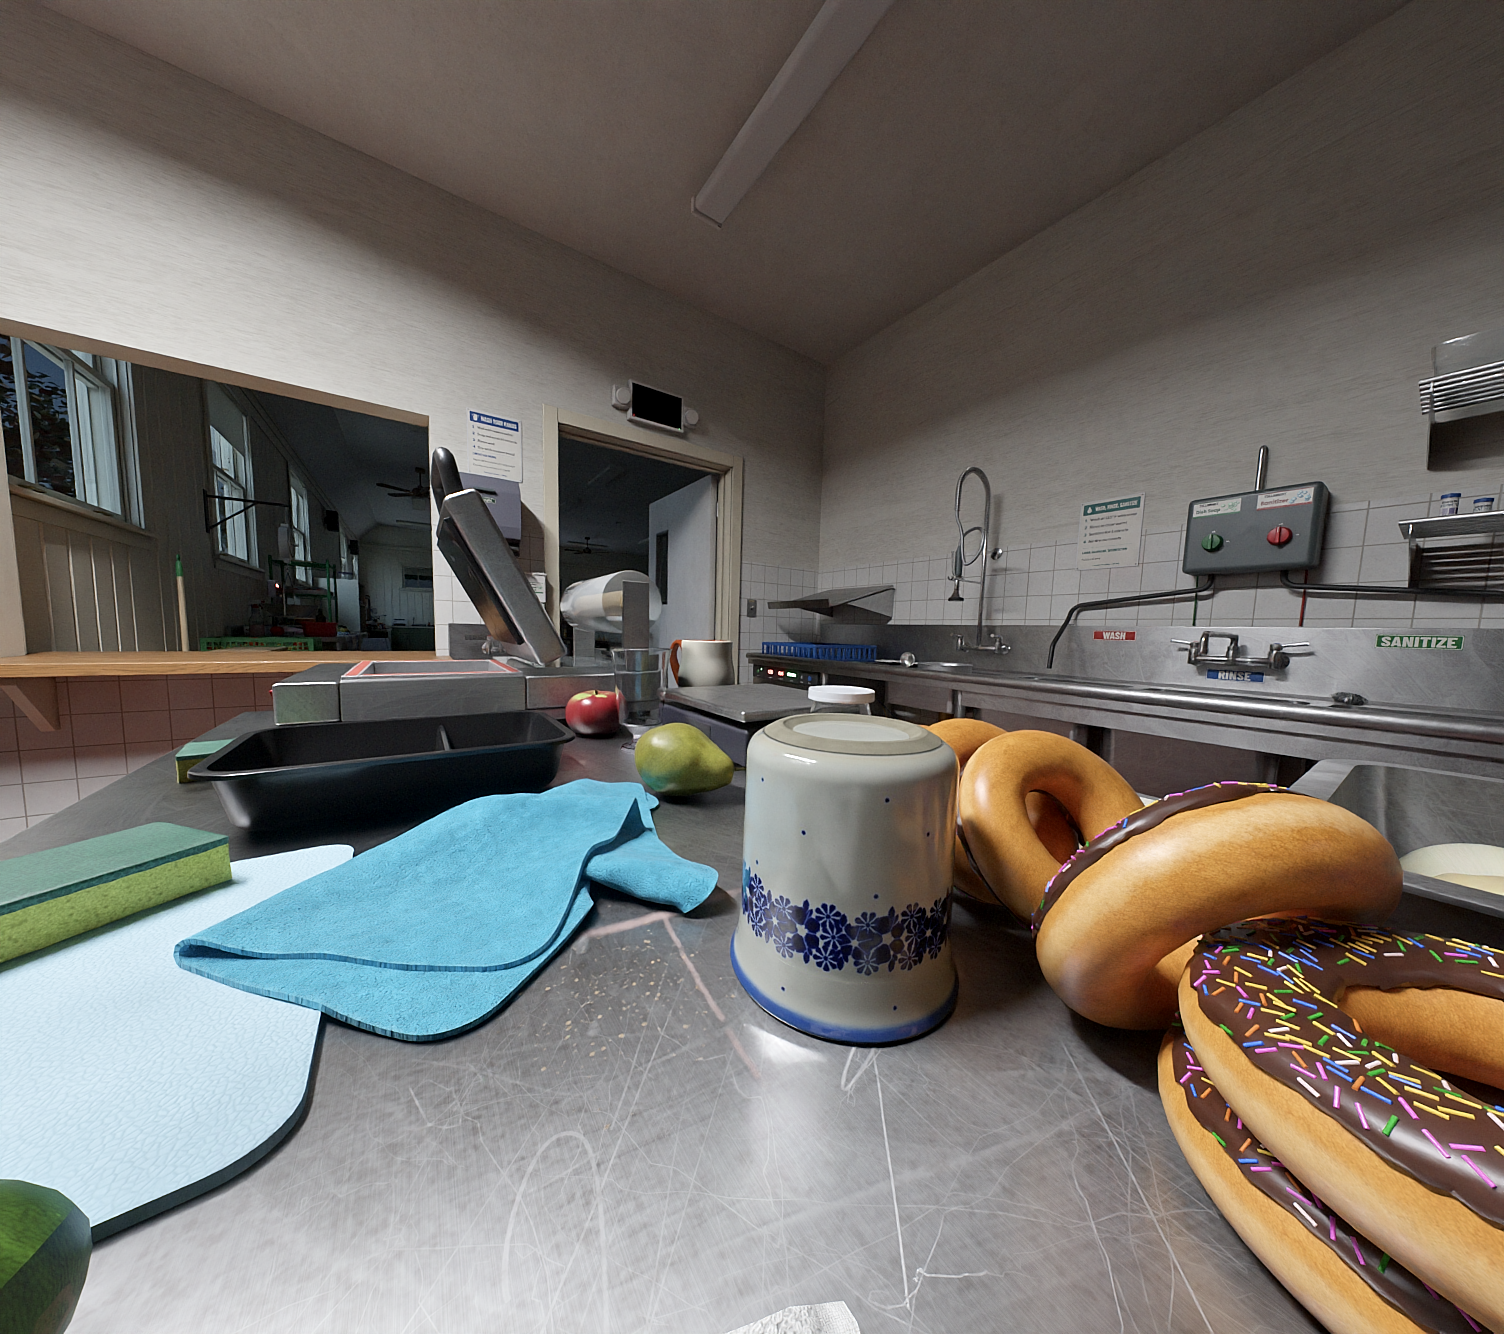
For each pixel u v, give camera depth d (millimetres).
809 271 2500
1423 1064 119
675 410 2725
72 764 1653
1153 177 1880
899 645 2870
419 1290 102
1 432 1604
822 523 3451
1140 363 1931
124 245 1618
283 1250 107
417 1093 144
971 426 2518
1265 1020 104
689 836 327
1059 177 1953
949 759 178
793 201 2096
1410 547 1258
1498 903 144
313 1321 97
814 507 3426
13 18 1463
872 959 166
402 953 196
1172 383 1852
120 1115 131
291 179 1824
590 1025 170
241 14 1498
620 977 194
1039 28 1478
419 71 1640
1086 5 1421
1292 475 1607
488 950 199
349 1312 98
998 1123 140
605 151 1898
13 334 1590
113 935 204
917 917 169
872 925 165
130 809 346
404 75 1653
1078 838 254
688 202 2115
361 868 242
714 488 3138
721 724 506
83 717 1658
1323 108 1531
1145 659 1904
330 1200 117
